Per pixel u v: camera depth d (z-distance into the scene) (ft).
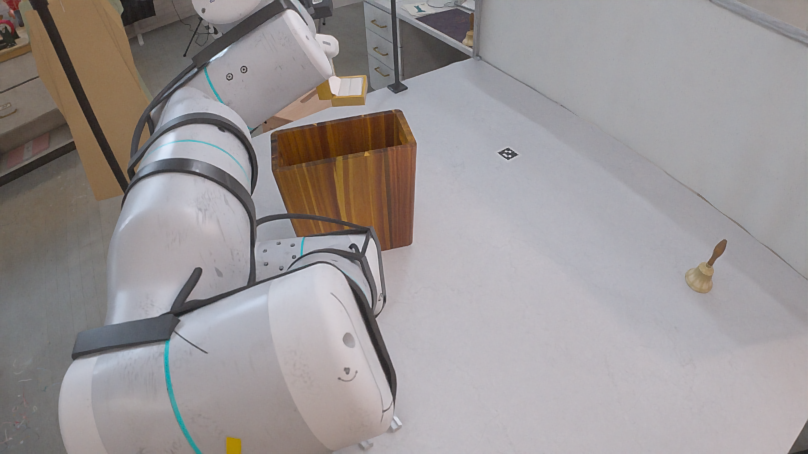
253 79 1.523
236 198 1.081
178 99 1.426
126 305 0.784
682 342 3.140
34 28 3.617
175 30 14.956
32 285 6.839
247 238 1.060
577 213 4.132
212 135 1.193
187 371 0.644
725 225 3.971
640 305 3.401
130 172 1.167
